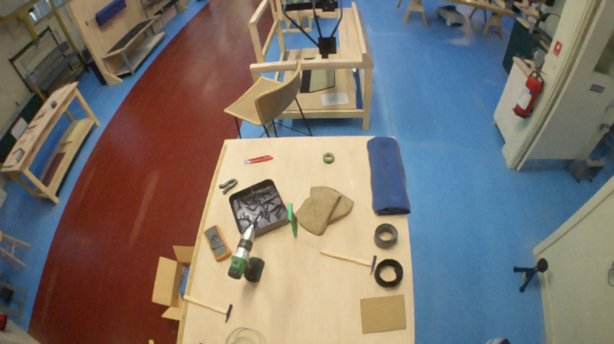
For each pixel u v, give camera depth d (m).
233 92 3.362
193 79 3.715
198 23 5.229
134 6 4.352
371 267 1.118
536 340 1.337
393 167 1.353
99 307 1.855
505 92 2.279
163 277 1.866
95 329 1.722
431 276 1.844
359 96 3.061
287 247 1.221
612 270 0.836
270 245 1.234
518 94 2.037
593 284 0.976
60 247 2.251
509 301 1.594
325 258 1.174
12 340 1.158
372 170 1.375
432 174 2.361
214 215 1.353
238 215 1.337
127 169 2.810
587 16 0.900
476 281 1.753
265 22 4.644
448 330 1.583
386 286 1.047
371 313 1.005
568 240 1.324
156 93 3.668
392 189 1.289
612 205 0.905
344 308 1.037
